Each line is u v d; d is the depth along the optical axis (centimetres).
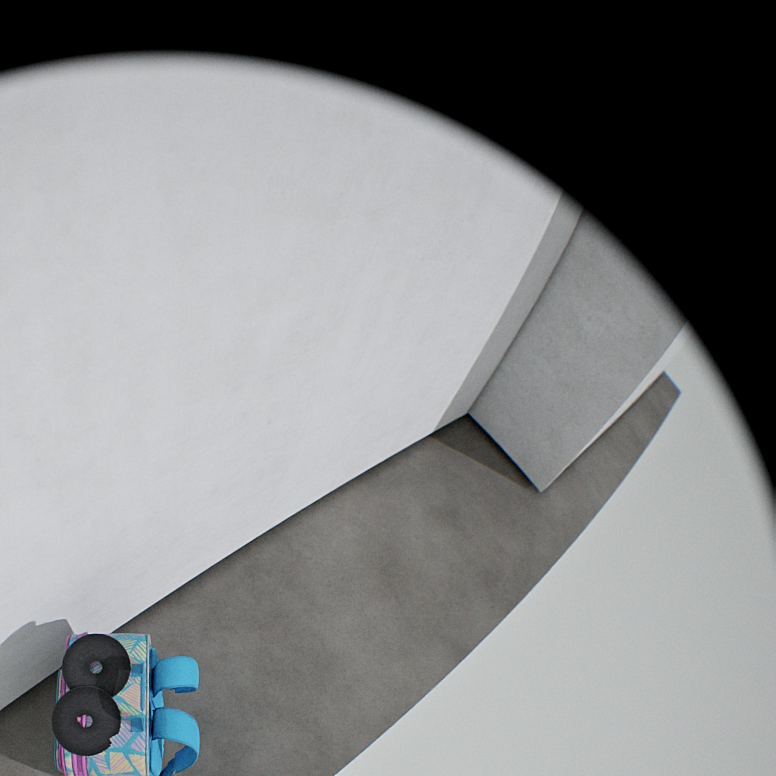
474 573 150.4
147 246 42.7
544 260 75.2
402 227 53.6
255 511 131.3
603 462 166.4
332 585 148.7
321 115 27.5
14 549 81.8
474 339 106.3
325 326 73.5
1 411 54.6
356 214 48.3
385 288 69.3
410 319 83.1
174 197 37.0
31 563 88.7
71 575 101.7
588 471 164.1
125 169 30.9
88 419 65.6
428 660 143.7
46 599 103.5
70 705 96.1
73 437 67.1
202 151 31.3
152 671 104.1
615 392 96.2
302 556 150.7
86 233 37.3
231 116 26.6
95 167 29.3
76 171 29.0
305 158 35.4
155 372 64.3
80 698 96.3
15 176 26.6
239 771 137.0
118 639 101.3
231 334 64.7
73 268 41.1
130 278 46.3
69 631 124.2
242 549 151.1
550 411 127.6
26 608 101.3
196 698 141.3
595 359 94.8
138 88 20.1
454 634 145.6
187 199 37.9
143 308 51.8
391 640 145.0
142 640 101.2
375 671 143.0
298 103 25.1
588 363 98.6
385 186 42.9
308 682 142.2
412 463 159.8
